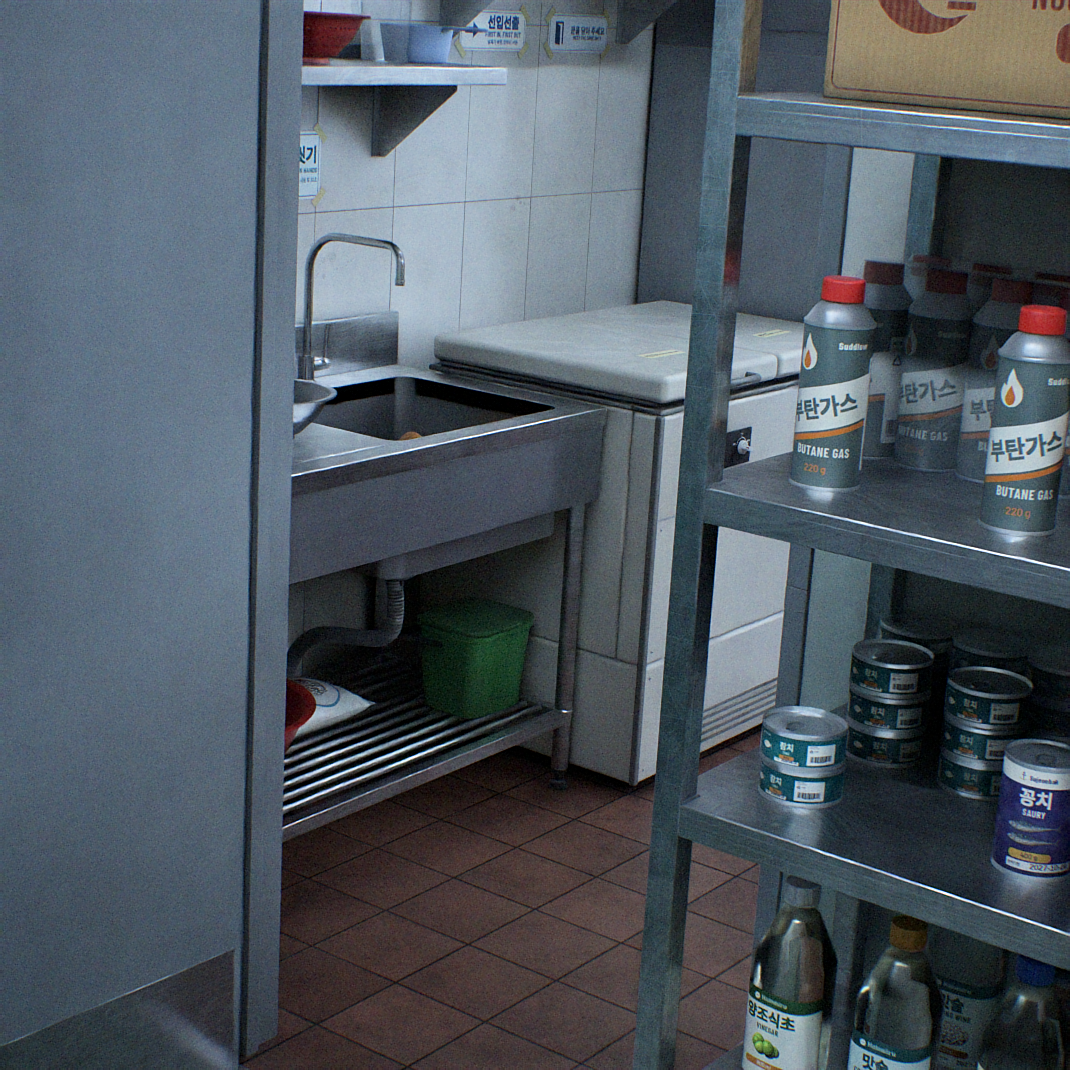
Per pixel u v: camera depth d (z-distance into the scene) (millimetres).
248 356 2869
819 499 1867
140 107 2630
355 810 3837
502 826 4185
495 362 4386
